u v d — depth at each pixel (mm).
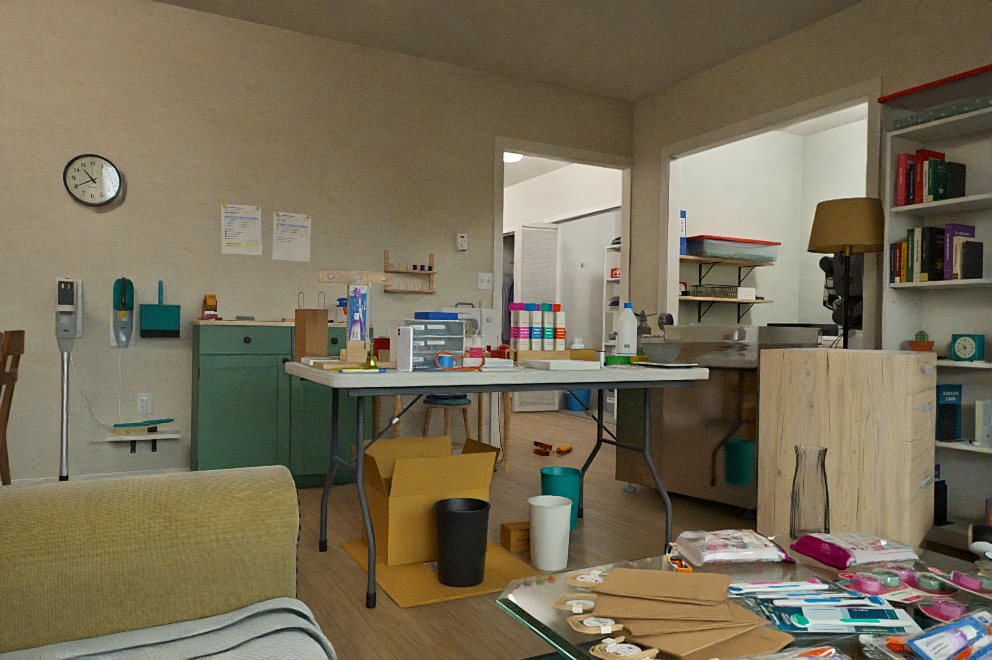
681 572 1268
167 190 3814
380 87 4357
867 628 1078
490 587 2370
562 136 4980
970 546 1366
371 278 2452
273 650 942
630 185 5264
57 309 3417
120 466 3729
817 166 5989
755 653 982
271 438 3685
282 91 4085
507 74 4746
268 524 1155
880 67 3543
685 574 1254
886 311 3183
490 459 2687
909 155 3142
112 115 3689
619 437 3871
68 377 3446
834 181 5843
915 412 2526
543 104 4904
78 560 1034
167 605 1103
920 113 3054
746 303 5714
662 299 4931
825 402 2633
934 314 3254
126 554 1062
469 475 2672
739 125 4331
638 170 5203
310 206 4169
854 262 4474
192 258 3876
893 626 1082
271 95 4057
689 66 4551
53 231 3575
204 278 3905
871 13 3590
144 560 1079
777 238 5999
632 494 3803
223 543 1126
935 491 3034
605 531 3093
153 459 3801
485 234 4709
